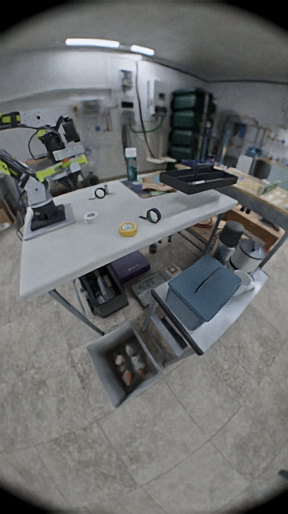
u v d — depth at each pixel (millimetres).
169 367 739
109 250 397
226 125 2582
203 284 379
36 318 909
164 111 2219
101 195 668
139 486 286
